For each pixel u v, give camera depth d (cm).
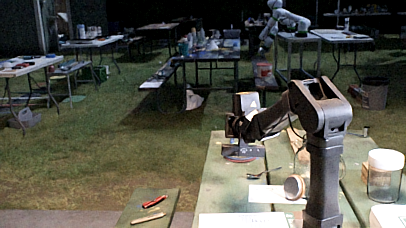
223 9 1398.7
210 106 563.5
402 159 127.4
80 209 298.0
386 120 457.2
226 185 148.0
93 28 772.2
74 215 288.3
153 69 849.0
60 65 602.2
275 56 732.5
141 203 204.3
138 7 1419.5
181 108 558.8
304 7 1367.1
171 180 339.8
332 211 89.7
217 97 600.8
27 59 515.1
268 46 659.0
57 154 396.3
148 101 600.3
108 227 271.5
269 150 179.6
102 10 1339.2
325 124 83.4
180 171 349.3
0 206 306.4
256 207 131.9
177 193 213.5
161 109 526.5
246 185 147.4
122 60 984.6
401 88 623.7
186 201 304.0
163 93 646.6
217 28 1412.3
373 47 986.5
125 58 1030.4
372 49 988.9
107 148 407.5
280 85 672.7
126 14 1433.0
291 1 1365.9
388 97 571.8
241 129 113.1
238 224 121.7
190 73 782.0
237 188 145.4
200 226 121.4
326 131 84.0
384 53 942.5
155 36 1444.1
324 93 92.4
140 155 388.7
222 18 1398.5
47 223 279.2
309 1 1363.3
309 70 774.6
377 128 441.5
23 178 354.3
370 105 514.7
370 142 184.6
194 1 1400.1
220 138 197.0
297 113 88.4
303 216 93.8
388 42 1144.4
